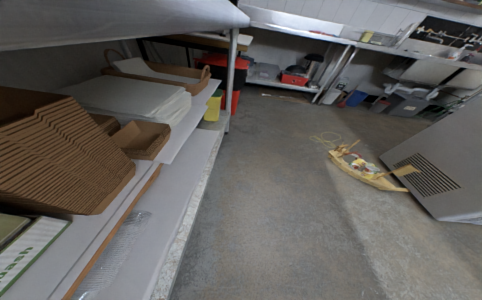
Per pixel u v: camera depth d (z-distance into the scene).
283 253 0.701
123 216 0.269
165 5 0.089
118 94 0.428
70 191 0.192
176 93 0.494
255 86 2.552
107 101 0.391
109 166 0.245
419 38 1.989
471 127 0.862
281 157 1.227
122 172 0.277
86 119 0.193
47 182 0.167
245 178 1.006
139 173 0.335
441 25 1.871
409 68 1.842
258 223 0.790
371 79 2.474
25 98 0.176
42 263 0.205
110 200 0.271
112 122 0.370
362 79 2.481
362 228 0.855
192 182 0.570
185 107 0.534
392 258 0.754
